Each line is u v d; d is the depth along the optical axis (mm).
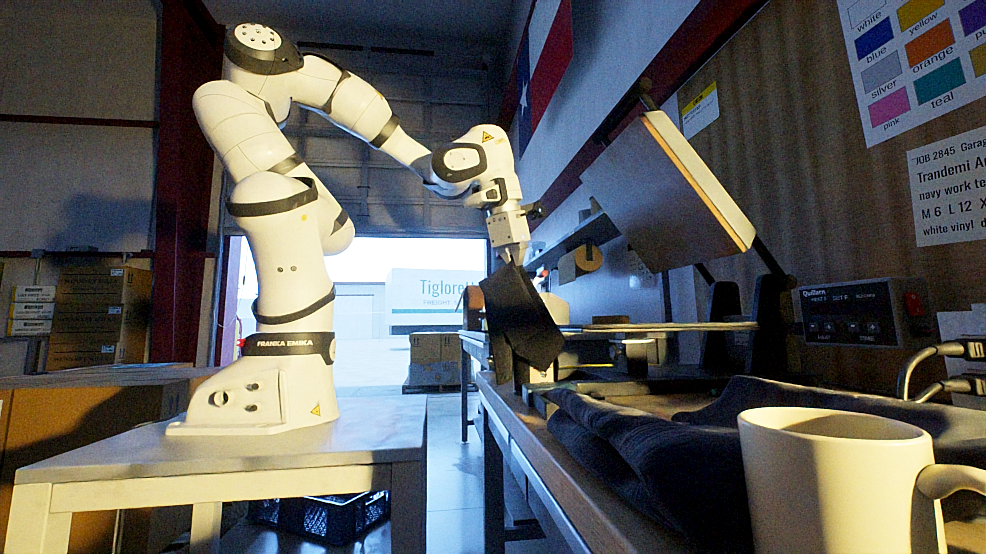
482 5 5400
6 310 4727
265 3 5279
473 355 2323
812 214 1023
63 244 4909
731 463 242
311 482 463
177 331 4703
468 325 2543
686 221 972
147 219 5074
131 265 4971
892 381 842
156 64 5375
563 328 928
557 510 440
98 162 5099
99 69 5270
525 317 841
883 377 859
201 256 4904
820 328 801
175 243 4509
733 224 883
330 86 798
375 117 838
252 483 455
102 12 5342
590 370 1051
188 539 1548
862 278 902
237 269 5154
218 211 5198
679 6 1640
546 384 783
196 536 736
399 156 938
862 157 903
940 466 182
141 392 1462
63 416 1420
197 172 5085
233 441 520
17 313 4246
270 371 588
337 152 5291
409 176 5368
